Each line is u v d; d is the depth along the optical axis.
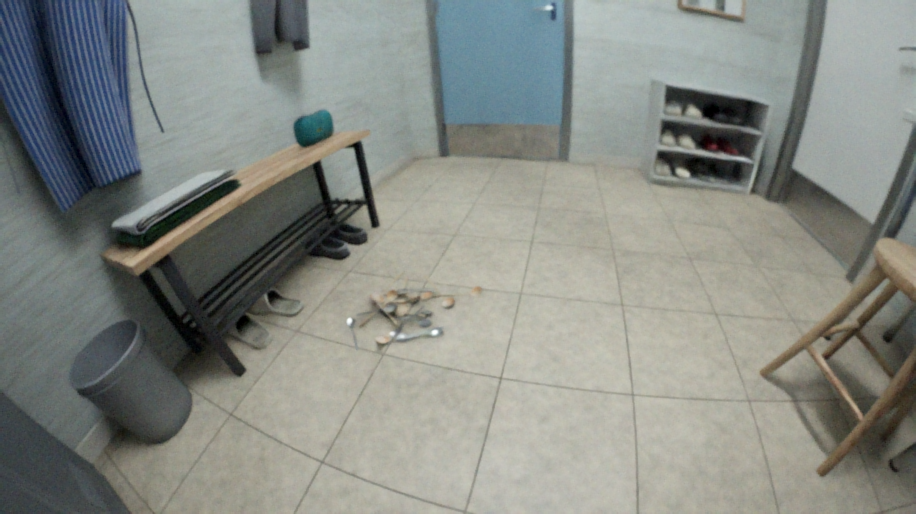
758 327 0.785
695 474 0.493
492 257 1.197
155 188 0.682
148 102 0.598
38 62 0.253
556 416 0.657
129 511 0.379
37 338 0.357
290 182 1.259
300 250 1.334
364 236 1.325
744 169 1.636
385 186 1.921
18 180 0.295
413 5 1.756
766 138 1.553
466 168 2.103
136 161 0.525
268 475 0.536
